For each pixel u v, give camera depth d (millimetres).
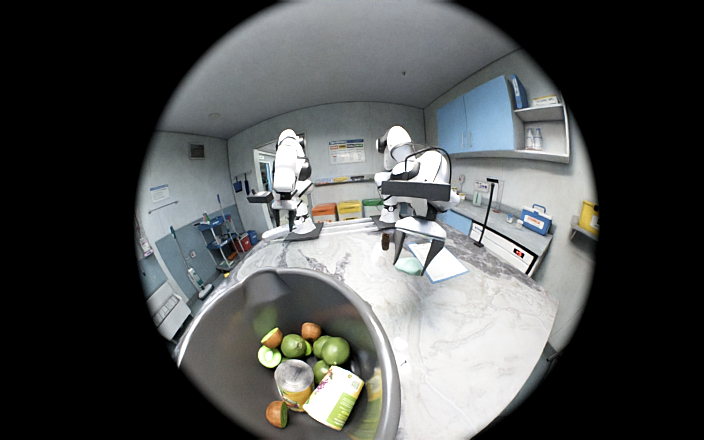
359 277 506
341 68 786
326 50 487
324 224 1069
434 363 174
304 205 856
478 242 608
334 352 163
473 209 906
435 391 109
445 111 978
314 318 240
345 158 1963
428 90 1134
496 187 858
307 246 761
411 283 450
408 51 513
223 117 725
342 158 1956
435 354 195
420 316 314
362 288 450
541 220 338
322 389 94
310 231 919
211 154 1009
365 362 137
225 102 519
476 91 492
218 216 1300
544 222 313
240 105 745
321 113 1589
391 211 964
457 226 993
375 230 926
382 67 799
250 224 2102
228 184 1593
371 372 101
